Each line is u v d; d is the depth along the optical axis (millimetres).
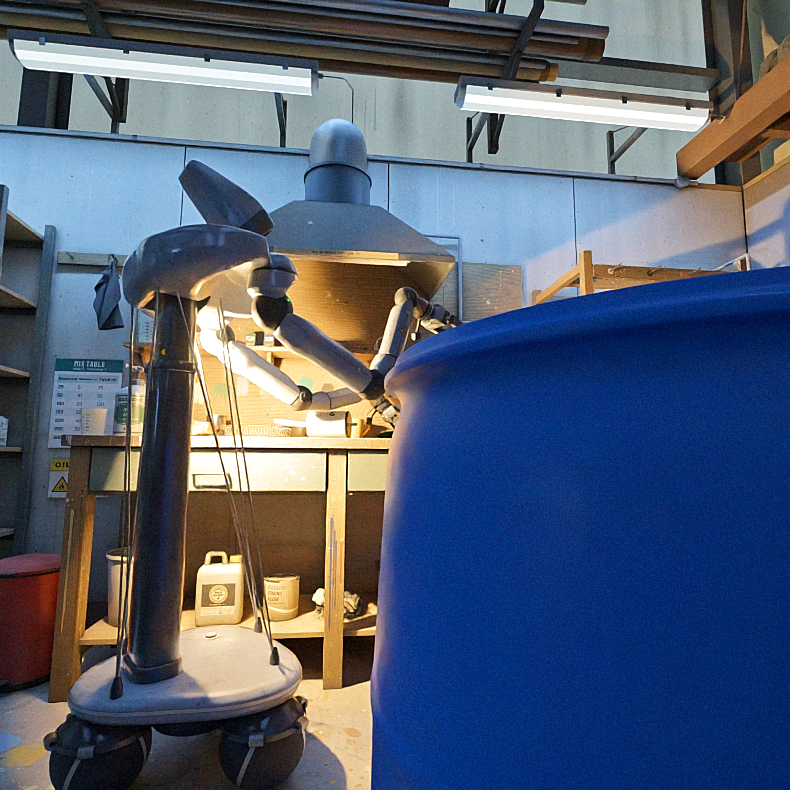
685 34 3334
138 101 2828
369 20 2353
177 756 1398
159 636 1267
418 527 315
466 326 300
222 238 1222
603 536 222
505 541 254
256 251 1263
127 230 2498
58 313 2408
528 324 260
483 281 2671
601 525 223
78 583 1749
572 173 2818
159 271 1270
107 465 1801
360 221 2142
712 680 193
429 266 2332
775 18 3101
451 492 289
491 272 2683
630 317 224
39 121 2525
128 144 2552
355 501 2470
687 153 2833
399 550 338
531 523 245
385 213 2189
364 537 2453
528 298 2717
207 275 1253
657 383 227
